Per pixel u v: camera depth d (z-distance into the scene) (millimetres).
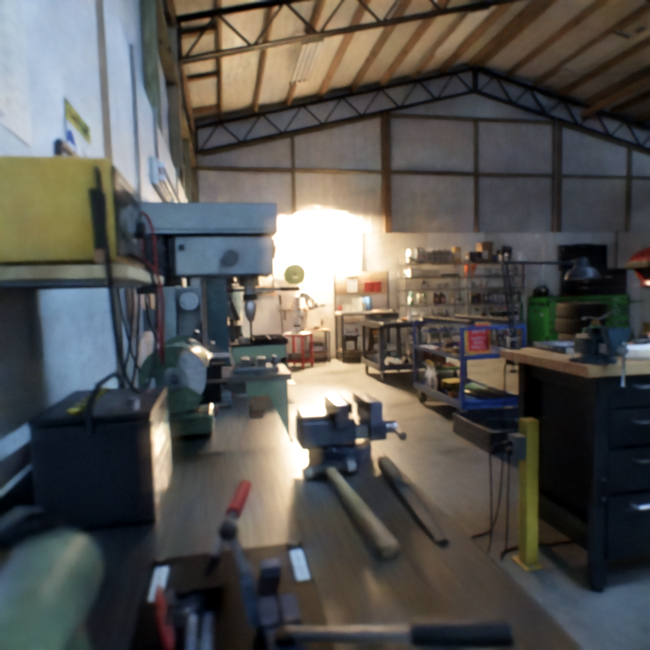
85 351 1336
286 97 8745
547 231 10165
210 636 470
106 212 700
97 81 1602
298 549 665
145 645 489
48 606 212
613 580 2088
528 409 2419
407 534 714
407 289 9006
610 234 10314
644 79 8526
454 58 8840
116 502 762
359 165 9280
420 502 799
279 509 809
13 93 927
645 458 1996
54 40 1185
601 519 1985
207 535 727
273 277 8943
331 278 9207
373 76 8868
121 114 1984
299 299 8292
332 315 9261
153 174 2781
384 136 9231
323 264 9159
